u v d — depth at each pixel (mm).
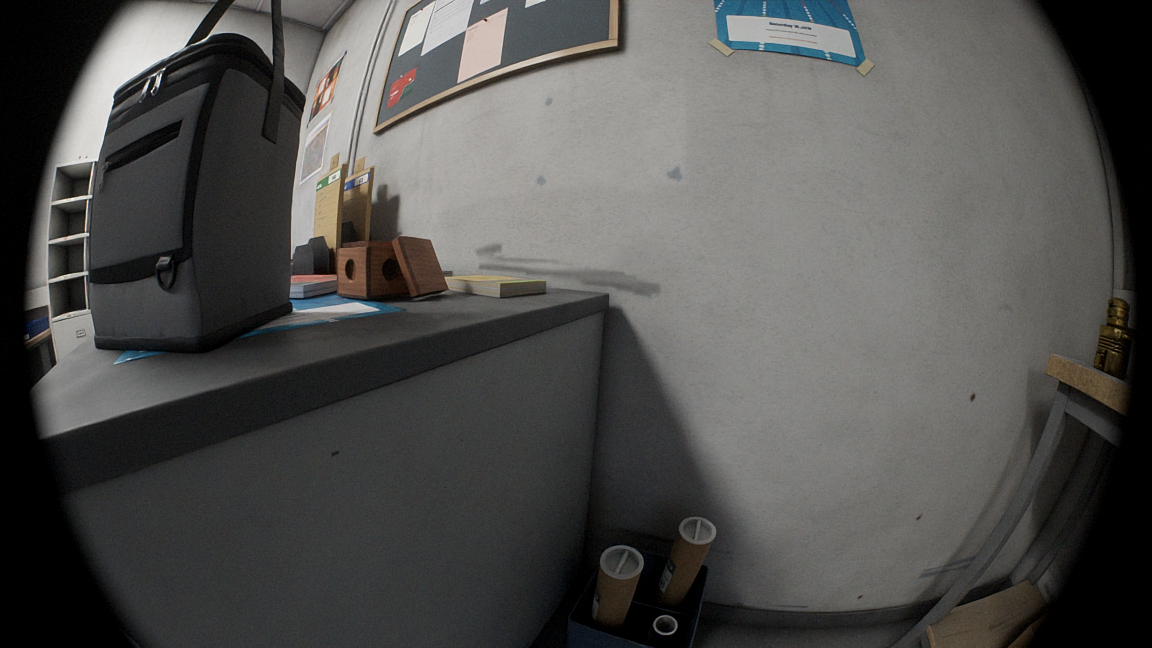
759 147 423
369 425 174
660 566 527
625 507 625
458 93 662
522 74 584
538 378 379
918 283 327
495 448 311
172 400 54
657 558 527
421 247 390
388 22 807
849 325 399
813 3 293
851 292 392
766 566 493
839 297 403
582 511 610
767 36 361
